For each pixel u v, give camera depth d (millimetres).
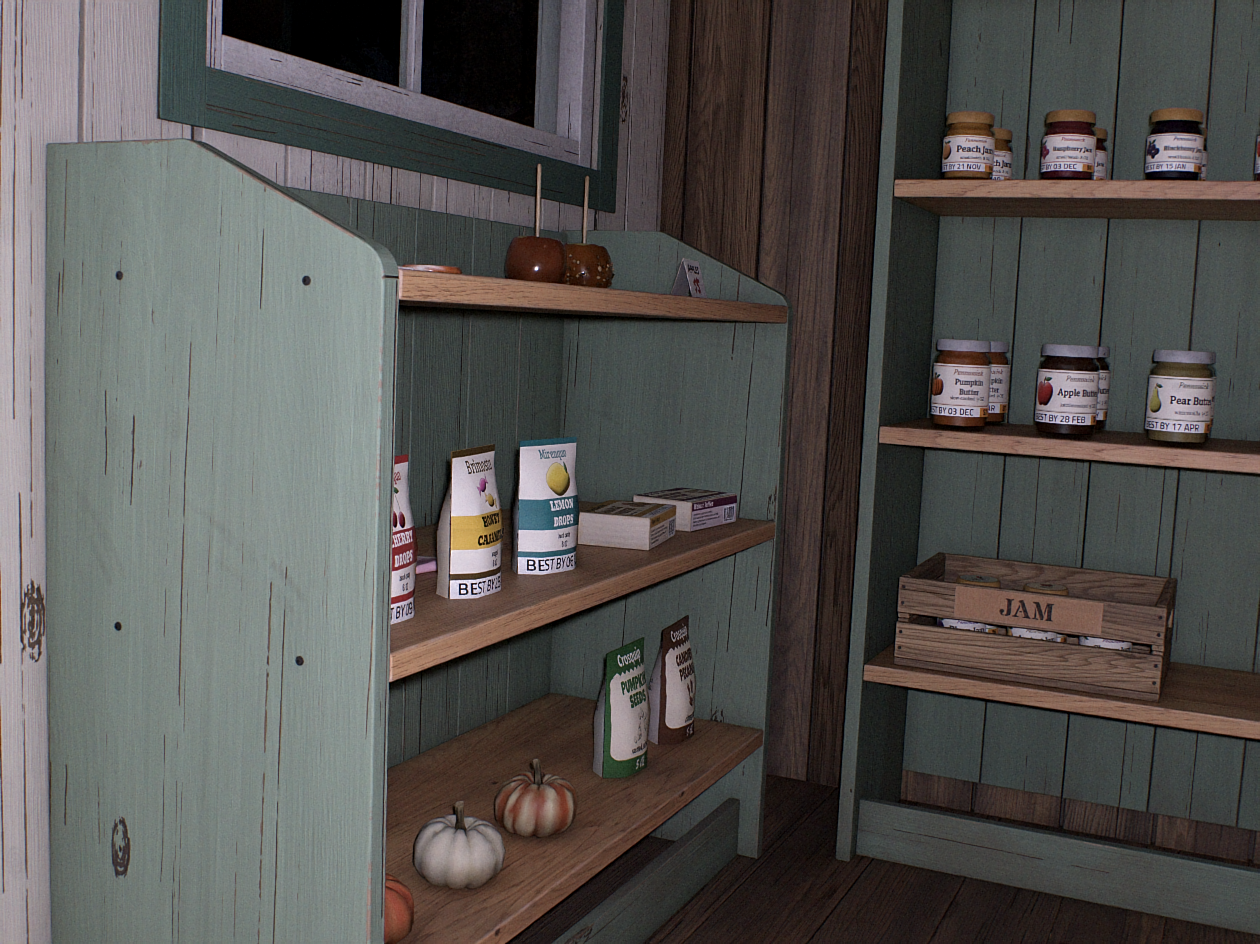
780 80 2195
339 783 1053
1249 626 1942
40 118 1130
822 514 2225
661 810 1582
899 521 2023
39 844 1195
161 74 1244
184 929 1139
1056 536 2052
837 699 2237
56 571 1170
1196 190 1665
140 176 1093
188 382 1087
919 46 1898
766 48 2201
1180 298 1949
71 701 1175
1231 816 1972
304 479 1044
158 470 1109
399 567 1149
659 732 1811
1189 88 1920
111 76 1196
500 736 1819
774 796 2194
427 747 1749
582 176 2020
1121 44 1982
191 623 1106
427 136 1645
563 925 1686
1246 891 1730
